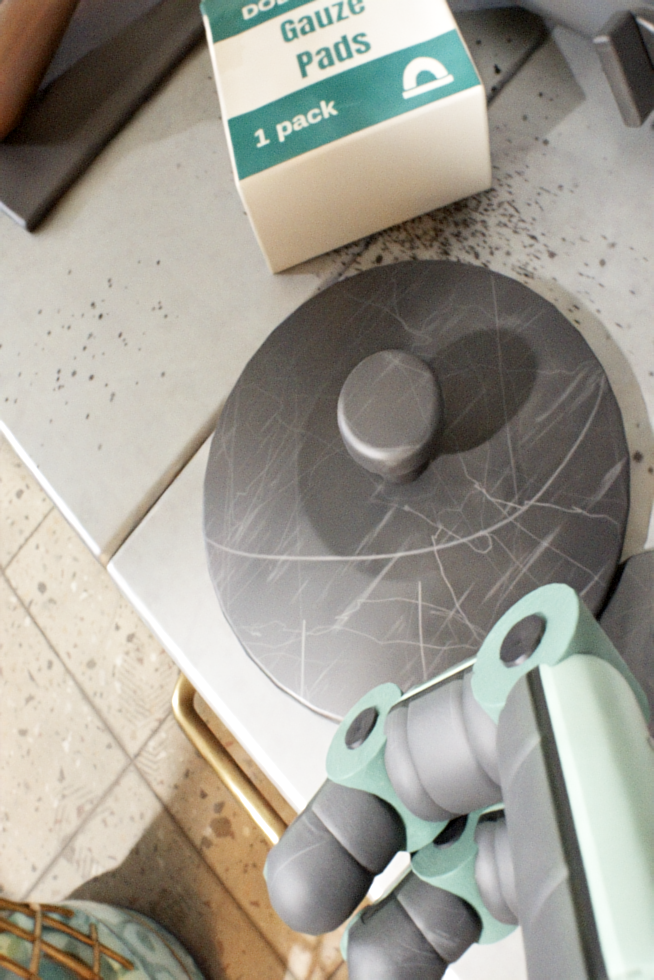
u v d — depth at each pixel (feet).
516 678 0.251
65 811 3.908
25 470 4.733
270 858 0.303
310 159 0.804
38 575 4.444
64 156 1.072
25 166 1.088
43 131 1.107
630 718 0.219
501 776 0.235
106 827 3.828
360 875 0.294
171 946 3.315
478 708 0.265
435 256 0.878
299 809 0.708
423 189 0.869
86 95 1.111
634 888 0.165
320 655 0.706
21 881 3.829
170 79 1.105
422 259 0.881
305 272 0.914
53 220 1.058
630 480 0.734
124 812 3.834
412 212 0.892
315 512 0.739
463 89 0.782
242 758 3.791
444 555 0.694
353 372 0.686
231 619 0.747
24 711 4.164
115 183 1.052
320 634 0.710
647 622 0.667
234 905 3.551
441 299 0.802
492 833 0.293
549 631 0.254
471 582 0.684
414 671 0.680
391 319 0.802
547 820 0.195
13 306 1.018
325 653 0.705
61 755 4.022
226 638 0.779
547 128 0.906
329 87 0.829
